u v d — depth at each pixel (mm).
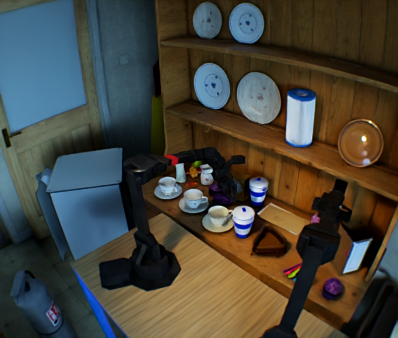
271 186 1524
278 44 1181
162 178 1604
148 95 3072
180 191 1594
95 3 2198
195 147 1819
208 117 1462
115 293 1044
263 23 1160
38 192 1736
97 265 1160
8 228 2383
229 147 1625
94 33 2290
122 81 2793
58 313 1482
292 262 1175
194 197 1526
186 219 1433
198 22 1398
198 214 1461
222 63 1429
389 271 1217
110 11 2417
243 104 1413
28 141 2181
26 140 2166
